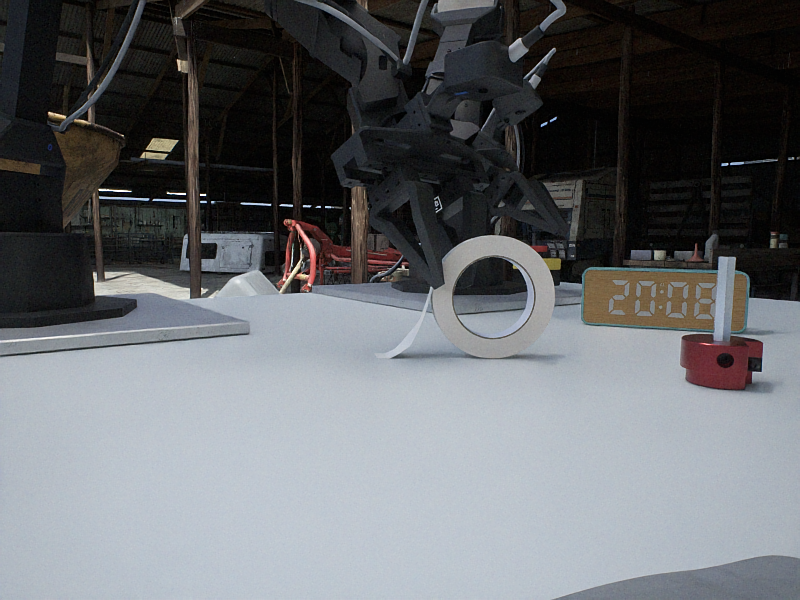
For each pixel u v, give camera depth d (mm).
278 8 519
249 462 251
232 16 10876
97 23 12508
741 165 16228
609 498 220
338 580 166
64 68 14000
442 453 264
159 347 505
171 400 344
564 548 184
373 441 278
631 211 10274
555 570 172
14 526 194
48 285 572
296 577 167
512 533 193
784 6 6268
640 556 180
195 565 172
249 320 671
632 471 245
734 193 11325
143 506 210
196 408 329
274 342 534
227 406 333
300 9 501
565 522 201
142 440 277
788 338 584
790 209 15394
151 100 15939
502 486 229
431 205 449
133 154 19572
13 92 566
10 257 549
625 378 409
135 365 435
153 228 24138
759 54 8080
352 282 4701
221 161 21270
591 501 217
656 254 4569
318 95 17190
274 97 14114
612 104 12940
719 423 311
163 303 719
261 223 27018
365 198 4662
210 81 15539
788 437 290
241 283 1624
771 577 139
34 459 252
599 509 211
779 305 880
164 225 24378
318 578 167
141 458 254
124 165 19637
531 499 218
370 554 179
